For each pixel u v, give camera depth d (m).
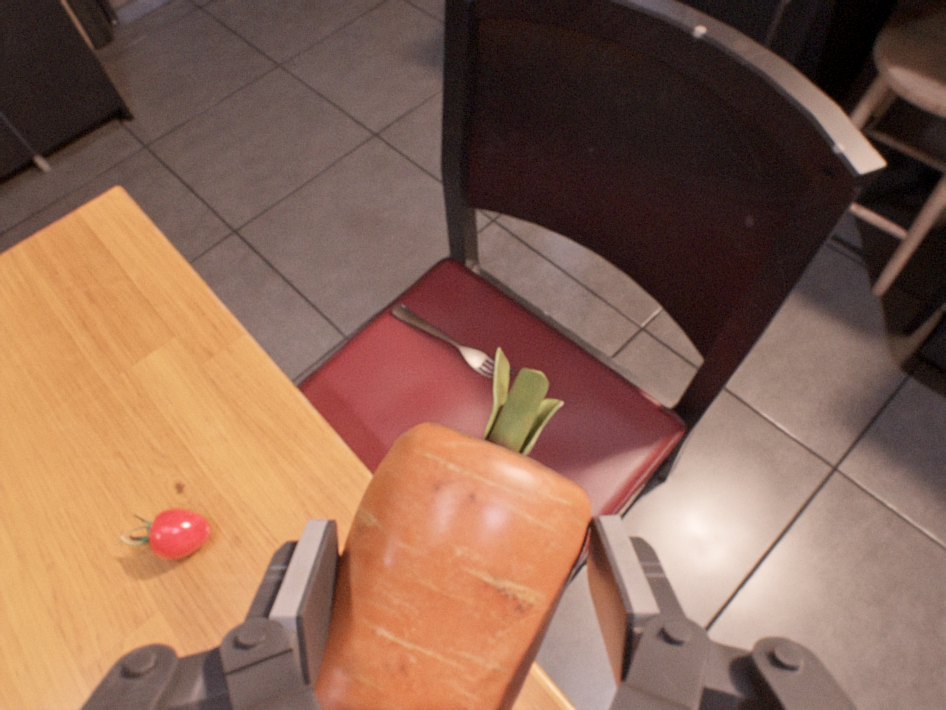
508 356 0.847
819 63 1.227
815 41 1.127
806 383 1.302
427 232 1.569
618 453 0.771
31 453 0.504
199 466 0.489
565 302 1.440
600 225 0.778
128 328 0.558
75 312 0.571
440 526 0.145
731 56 0.536
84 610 0.442
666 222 0.697
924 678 1.033
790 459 1.226
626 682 0.111
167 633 0.431
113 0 2.172
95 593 0.447
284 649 0.119
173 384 0.527
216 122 1.825
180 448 0.498
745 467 1.224
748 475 1.216
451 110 0.751
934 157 1.371
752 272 0.616
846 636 1.070
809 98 0.504
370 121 1.783
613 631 0.140
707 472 1.225
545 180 0.783
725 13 1.160
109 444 0.504
